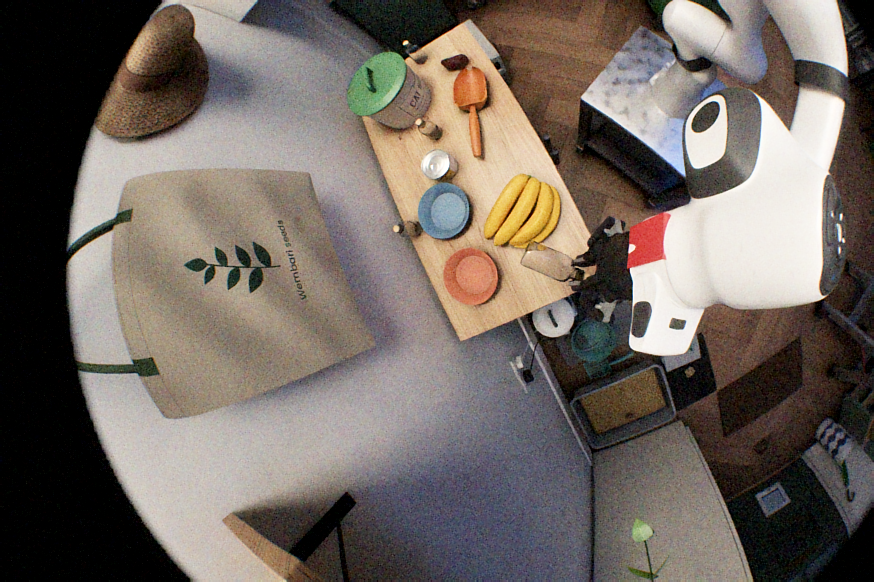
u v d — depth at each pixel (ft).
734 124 0.425
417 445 1.485
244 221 0.877
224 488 0.452
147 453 0.225
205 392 0.506
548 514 2.354
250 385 0.679
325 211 1.624
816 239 0.274
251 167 1.108
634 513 3.014
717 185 0.491
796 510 2.435
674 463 3.535
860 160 2.479
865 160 2.391
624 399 4.554
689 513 2.455
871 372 2.659
